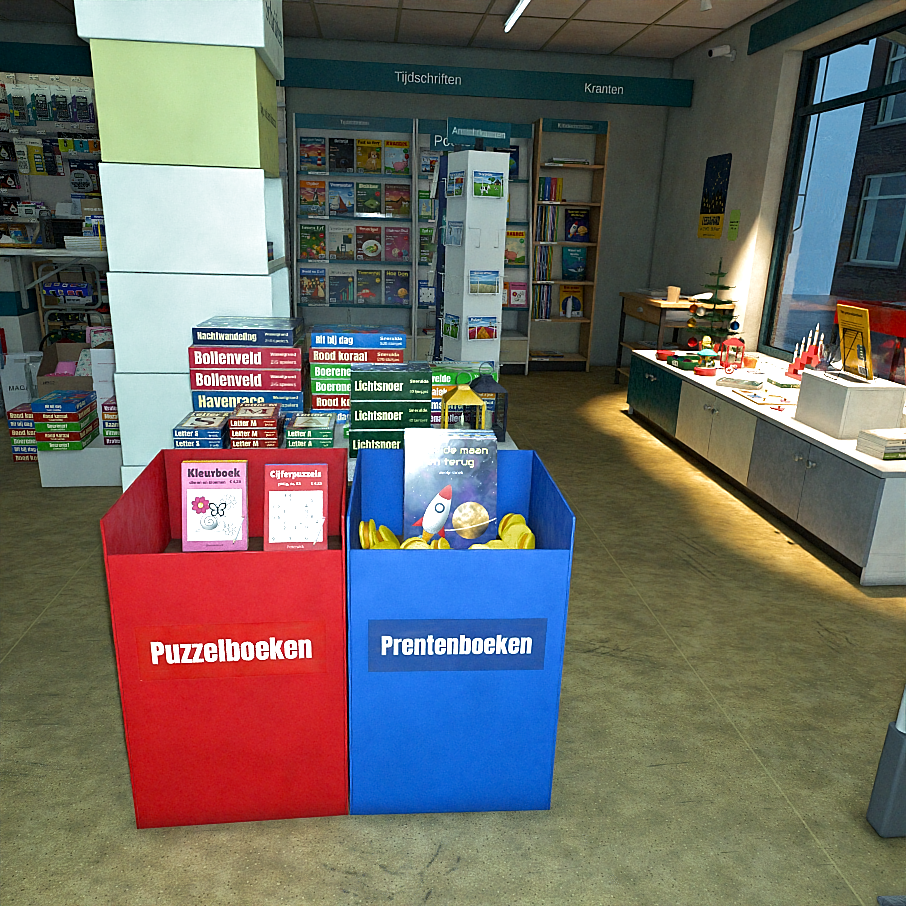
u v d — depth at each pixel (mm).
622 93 5793
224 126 2084
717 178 5430
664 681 2086
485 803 1593
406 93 6079
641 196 6523
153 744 1469
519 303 6283
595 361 6935
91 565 2667
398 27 5476
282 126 5994
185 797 1515
